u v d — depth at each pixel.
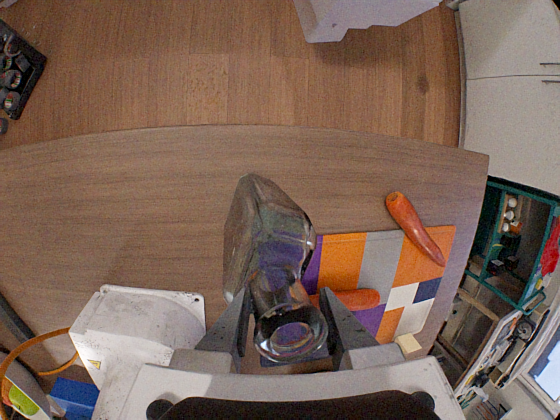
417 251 0.299
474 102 1.070
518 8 0.501
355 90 1.114
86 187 0.204
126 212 0.220
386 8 0.562
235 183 0.232
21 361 0.244
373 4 0.537
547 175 0.661
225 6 0.882
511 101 0.806
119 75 0.890
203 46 0.931
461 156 0.274
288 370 0.327
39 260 0.211
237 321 0.083
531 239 1.101
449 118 1.255
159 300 0.238
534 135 0.707
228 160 0.225
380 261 0.290
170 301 0.246
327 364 0.340
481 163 0.285
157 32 0.863
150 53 0.891
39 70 0.727
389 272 0.299
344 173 0.249
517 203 1.049
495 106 0.924
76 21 0.726
